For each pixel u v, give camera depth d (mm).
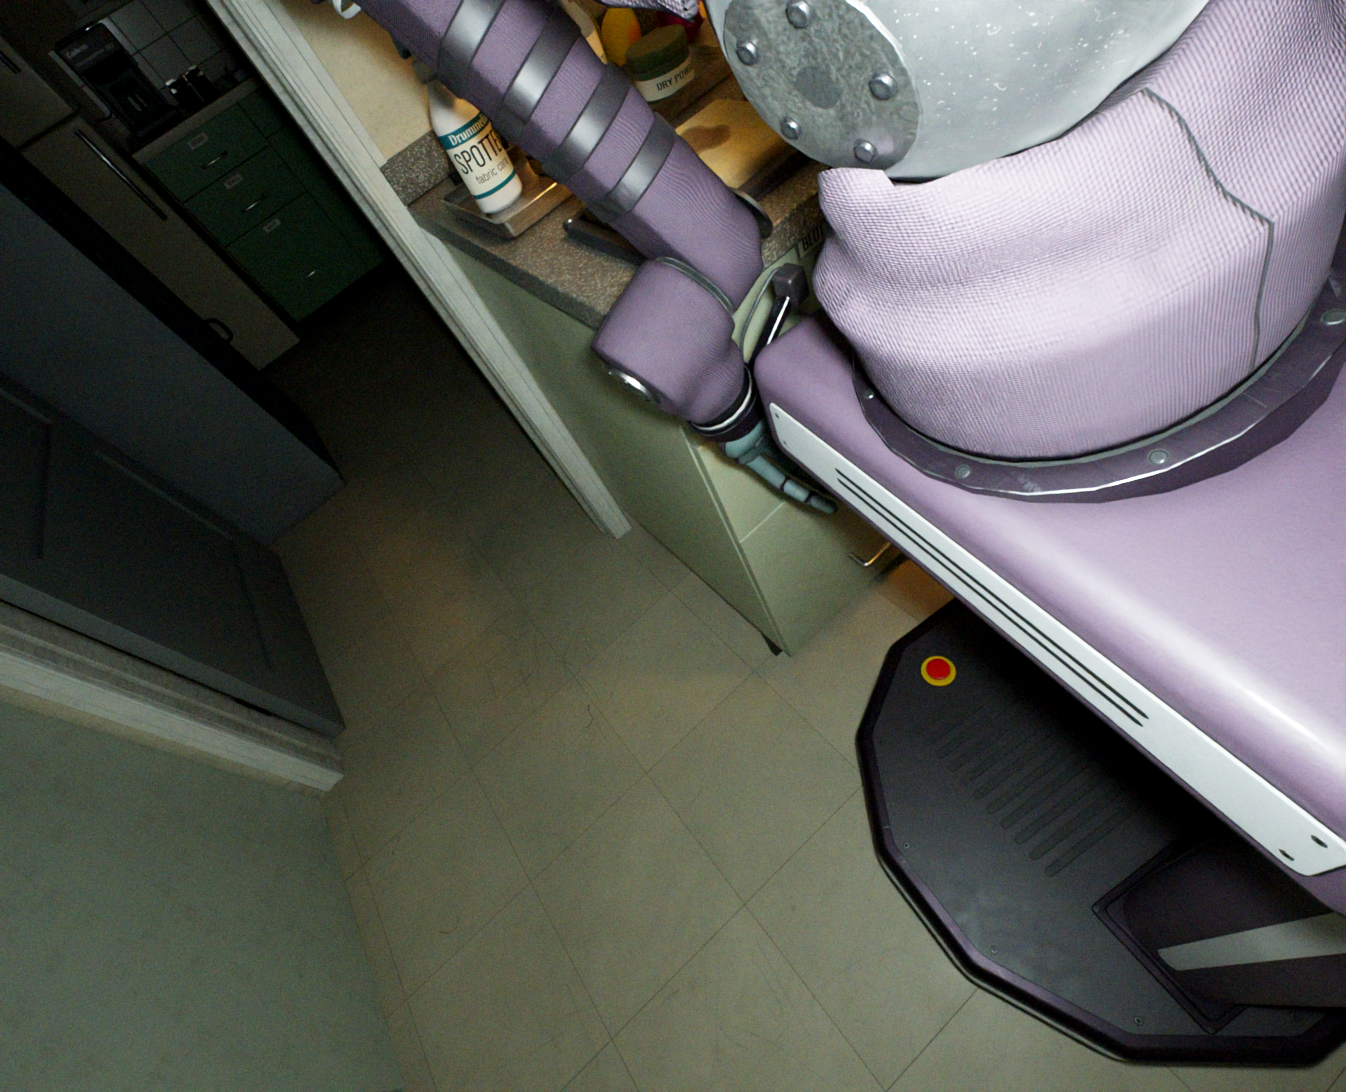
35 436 1457
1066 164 135
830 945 1006
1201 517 207
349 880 1369
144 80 2574
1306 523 195
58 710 1079
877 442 275
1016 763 836
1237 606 189
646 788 1255
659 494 1092
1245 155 140
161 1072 804
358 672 1716
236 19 779
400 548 1956
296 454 2107
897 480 269
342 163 914
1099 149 134
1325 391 206
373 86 889
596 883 1185
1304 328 192
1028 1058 858
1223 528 202
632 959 1093
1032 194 138
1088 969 701
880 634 1267
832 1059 928
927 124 128
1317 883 190
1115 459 211
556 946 1147
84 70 2355
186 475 1950
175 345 1766
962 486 241
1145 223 143
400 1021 1168
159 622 1279
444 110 728
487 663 1577
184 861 1068
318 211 2863
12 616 1037
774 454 600
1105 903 722
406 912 1283
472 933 1213
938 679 924
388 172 935
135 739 1187
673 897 1126
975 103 122
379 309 3055
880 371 217
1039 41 111
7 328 1555
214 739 1273
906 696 934
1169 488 213
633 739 1324
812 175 608
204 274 2721
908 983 946
